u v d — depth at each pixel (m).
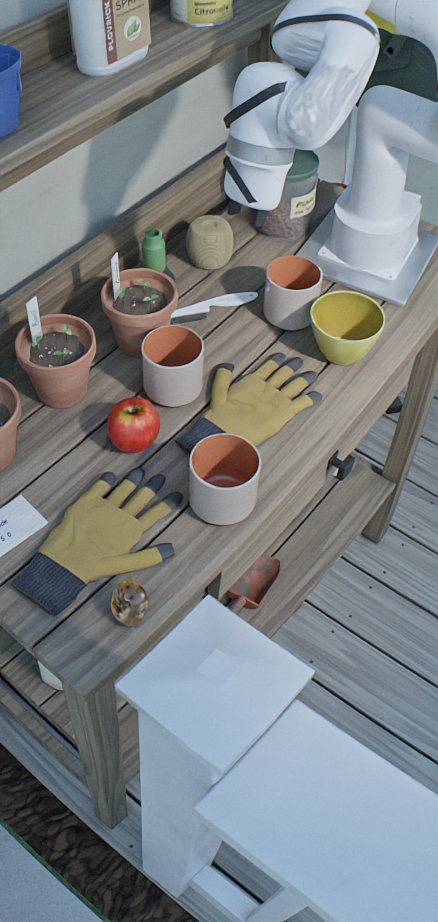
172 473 0.942
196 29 1.009
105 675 0.748
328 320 1.063
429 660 1.393
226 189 0.914
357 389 0.994
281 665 0.548
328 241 1.222
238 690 0.530
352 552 1.647
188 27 1.018
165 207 1.259
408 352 1.028
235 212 0.934
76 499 0.934
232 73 1.348
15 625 0.810
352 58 0.785
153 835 0.885
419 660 1.399
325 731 0.588
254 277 1.204
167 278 1.089
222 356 1.084
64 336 1.054
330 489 1.540
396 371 1.018
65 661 0.768
